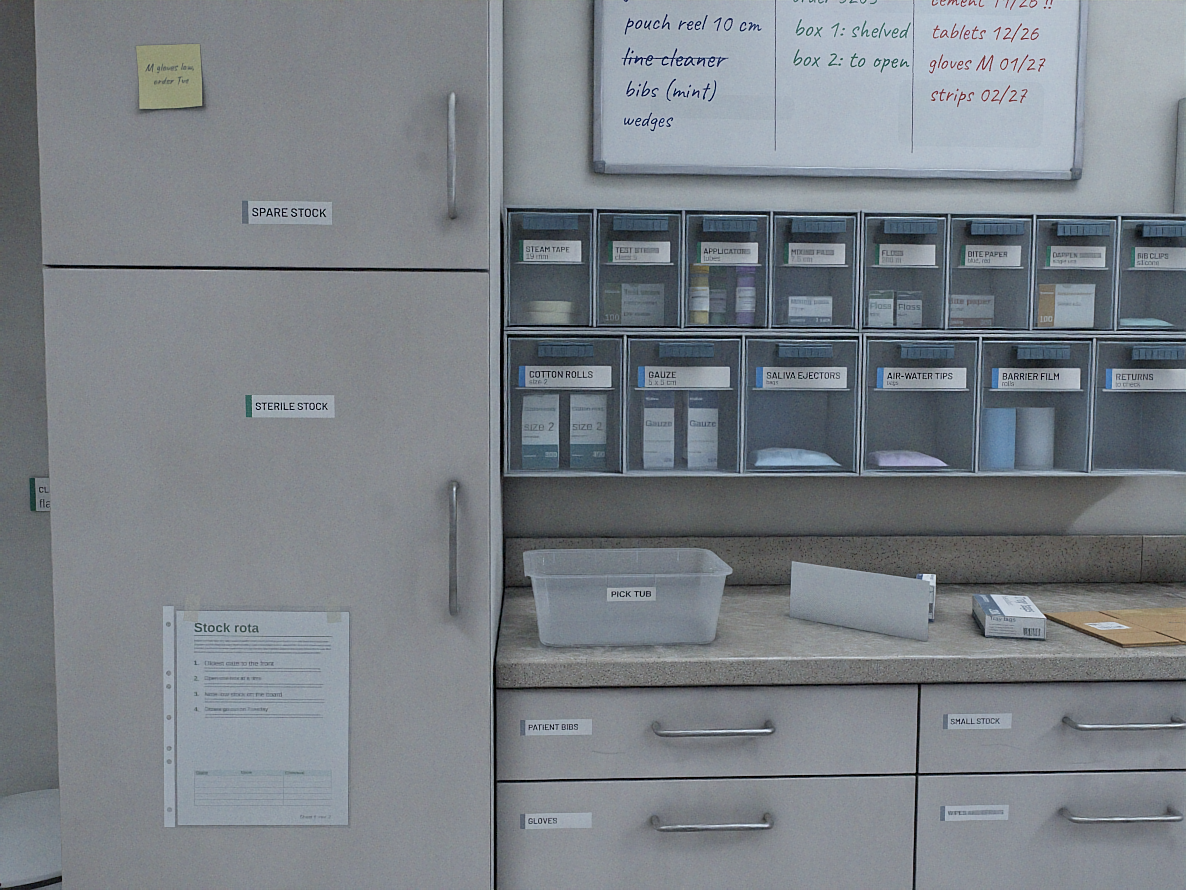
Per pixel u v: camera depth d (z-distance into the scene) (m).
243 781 1.336
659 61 1.862
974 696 1.482
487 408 1.321
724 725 1.465
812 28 1.872
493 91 1.425
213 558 1.315
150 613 1.316
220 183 1.284
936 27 1.884
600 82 1.854
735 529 1.939
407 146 1.293
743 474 1.740
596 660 1.435
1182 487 1.981
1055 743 1.493
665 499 1.928
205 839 1.340
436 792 1.352
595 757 1.458
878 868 1.492
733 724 1.465
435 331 1.310
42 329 1.846
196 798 1.334
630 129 1.867
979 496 1.960
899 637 1.557
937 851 1.495
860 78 1.883
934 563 1.944
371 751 1.344
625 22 1.854
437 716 1.345
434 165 1.296
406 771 1.348
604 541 1.907
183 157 1.279
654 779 1.469
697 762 1.466
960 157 1.903
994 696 1.483
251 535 1.316
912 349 1.718
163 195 1.281
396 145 1.292
